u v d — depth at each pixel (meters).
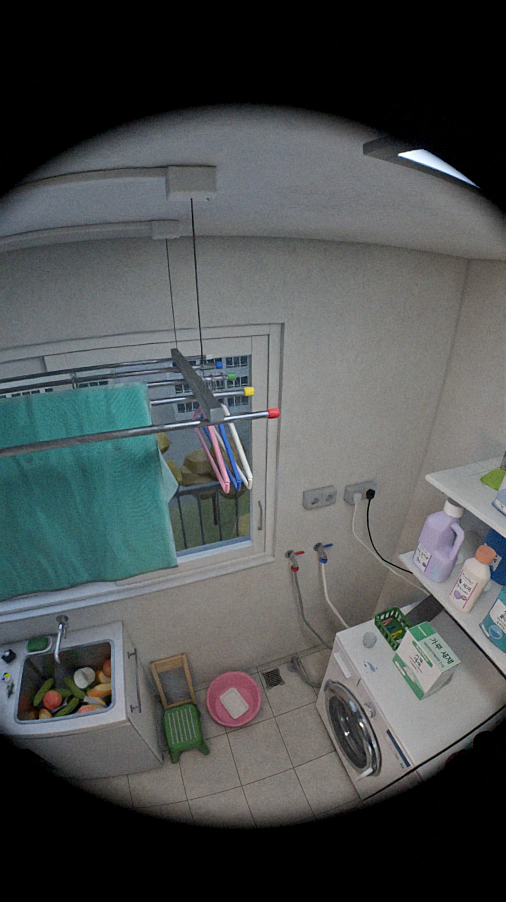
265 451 1.285
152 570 0.651
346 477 1.442
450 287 1.130
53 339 0.837
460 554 1.187
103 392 0.482
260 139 0.256
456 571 1.132
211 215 0.589
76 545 0.573
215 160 0.310
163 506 0.585
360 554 1.774
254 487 1.358
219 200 0.482
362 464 1.434
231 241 0.854
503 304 1.010
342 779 1.438
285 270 0.937
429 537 1.077
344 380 1.191
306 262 0.942
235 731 1.696
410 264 1.040
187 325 0.933
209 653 1.806
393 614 1.422
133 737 1.188
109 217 0.538
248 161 0.316
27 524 0.519
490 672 1.143
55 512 0.528
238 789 1.424
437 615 1.417
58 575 0.588
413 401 1.348
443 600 1.027
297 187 0.415
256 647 1.928
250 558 1.552
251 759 1.562
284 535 1.502
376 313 1.096
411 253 1.021
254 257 0.894
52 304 0.795
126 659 1.346
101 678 1.381
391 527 1.743
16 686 1.138
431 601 1.461
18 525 0.515
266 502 1.409
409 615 1.405
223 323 0.961
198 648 1.747
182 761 1.550
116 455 0.510
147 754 1.324
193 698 1.803
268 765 1.532
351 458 1.395
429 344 1.229
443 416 1.387
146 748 1.282
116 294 0.834
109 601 1.354
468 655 1.227
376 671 1.213
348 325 1.087
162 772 1.492
